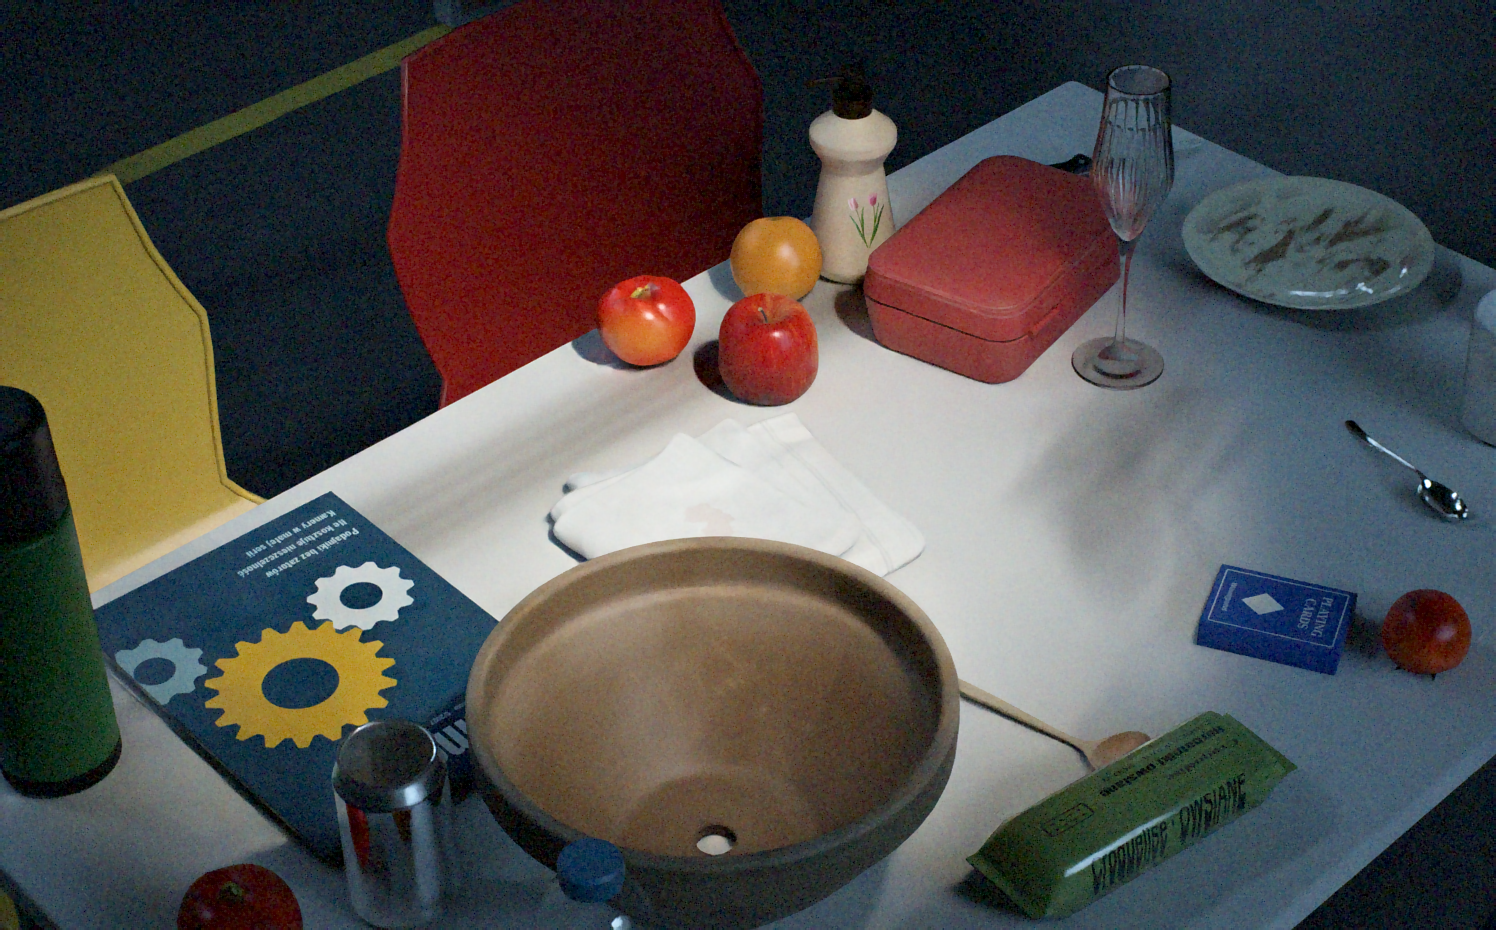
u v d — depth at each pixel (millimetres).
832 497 1864
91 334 2178
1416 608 1697
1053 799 1561
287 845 1610
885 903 1565
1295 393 1974
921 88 3890
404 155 2302
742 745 1646
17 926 1917
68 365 2175
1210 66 3933
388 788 1486
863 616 1616
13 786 1647
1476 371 1896
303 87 3921
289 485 3140
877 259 1995
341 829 1518
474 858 1599
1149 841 1552
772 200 3642
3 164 3757
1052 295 1981
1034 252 1995
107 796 1646
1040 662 1735
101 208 2139
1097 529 1846
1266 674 1722
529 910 1564
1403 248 2112
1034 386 1985
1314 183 2181
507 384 1997
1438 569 1805
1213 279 2063
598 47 2434
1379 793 1632
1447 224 3570
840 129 2030
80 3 4158
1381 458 1907
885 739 1587
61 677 1593
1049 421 1950
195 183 3704
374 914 1540
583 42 2423
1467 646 1701
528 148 2422
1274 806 1624
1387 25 4033
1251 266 2103
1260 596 1755
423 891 1530
